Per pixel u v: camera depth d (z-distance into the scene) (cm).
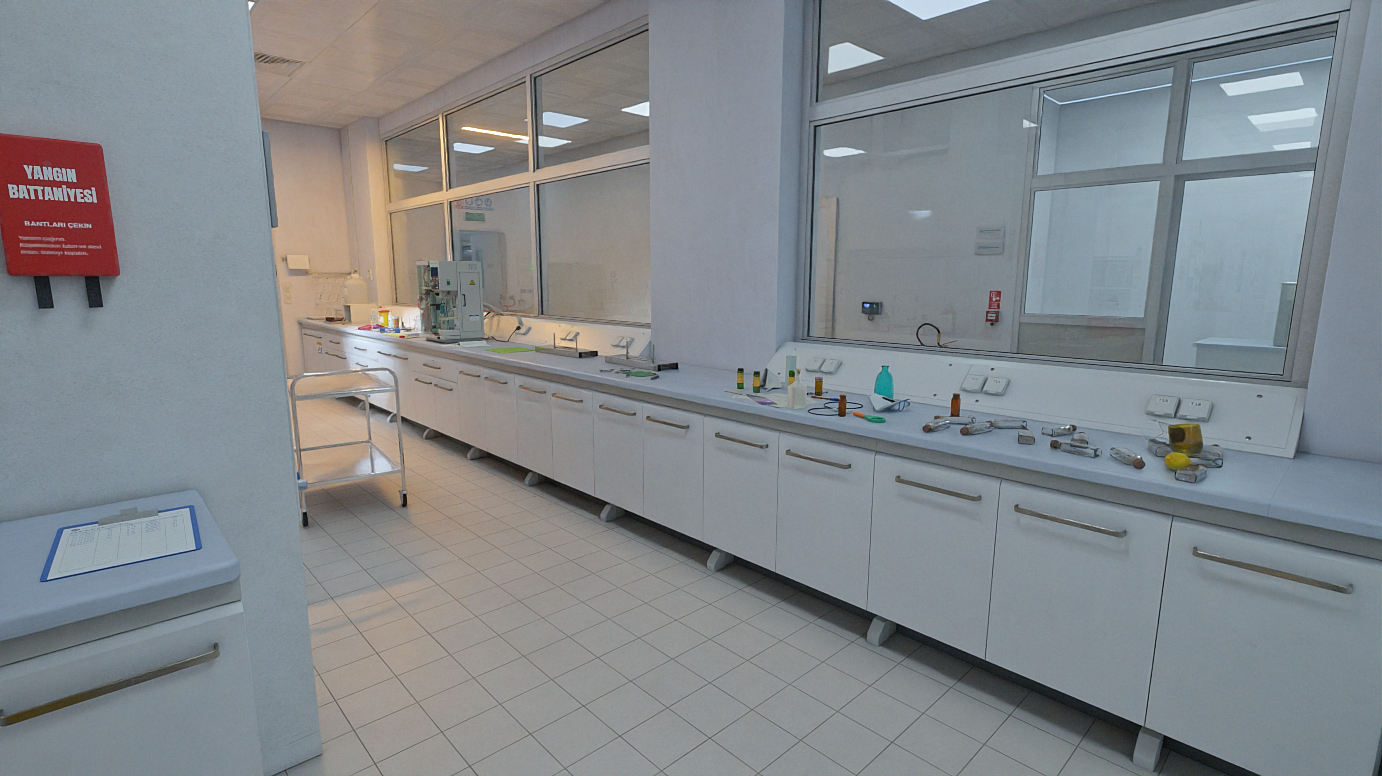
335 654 248.2
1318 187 206.0
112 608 111.5
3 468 142.5
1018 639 208.9
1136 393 232.7
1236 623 167.6
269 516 178.9
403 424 635.6
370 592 297.1
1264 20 210.0
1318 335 197.3
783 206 341.7
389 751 197.6
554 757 195.3
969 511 216.0
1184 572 174.5
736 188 359.0
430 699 221.9
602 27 452.2
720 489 301.5
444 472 479.8
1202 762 193.3
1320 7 200.6
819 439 258.7
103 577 116.2
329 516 391.1
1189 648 175.6
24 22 136.5
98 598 110.2
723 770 190.3
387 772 189.2
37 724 109.4
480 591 298.3
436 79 621.2
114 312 151.8
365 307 757.5
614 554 338.6
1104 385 241.1
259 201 168.4
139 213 152.7
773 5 327.6
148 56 150.4
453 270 520.9
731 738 203.5
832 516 256.9
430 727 208.1
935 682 232.1
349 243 853.9
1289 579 156.6
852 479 248.1
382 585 303.8
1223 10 218.2
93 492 153.2
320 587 301.7
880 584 244.3
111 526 138.9
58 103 141.4
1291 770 162.9
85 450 151.4
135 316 154.5
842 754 196.8
